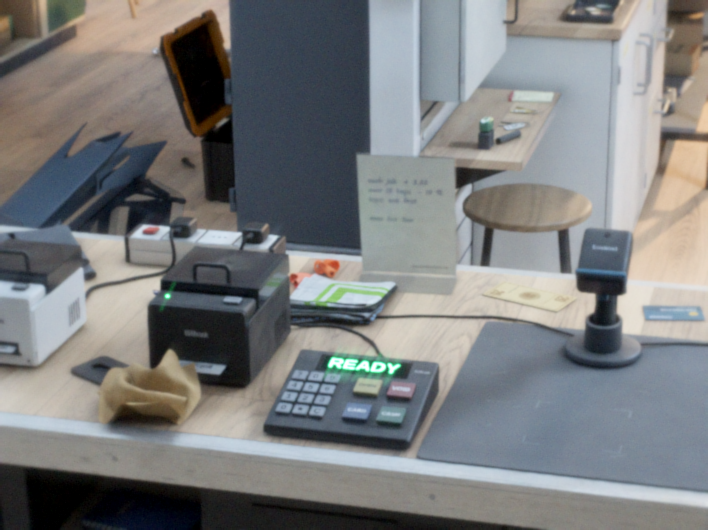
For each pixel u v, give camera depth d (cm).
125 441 215.0
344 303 249.7
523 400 223.4
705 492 200.3
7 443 219.9
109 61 736.3
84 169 404.6
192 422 219.1
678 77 618.3
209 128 561.7
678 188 565.6
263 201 430.7
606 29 423.4
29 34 733.9
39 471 241.4
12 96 684.3
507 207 406.5
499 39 410.7
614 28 423.0
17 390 228.8
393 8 368.8
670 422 216.9
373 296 254.0
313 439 214.2
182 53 560.5
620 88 433.6
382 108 377.4
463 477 204.3
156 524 229.8
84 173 403.8
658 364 233.6
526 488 202.3
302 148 422.9
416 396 217.7
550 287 261.4
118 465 216.6
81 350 241.0
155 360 230.1
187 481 214.6
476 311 252.8
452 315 250.4
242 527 218.5
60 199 398.2
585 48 427.1
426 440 212.9
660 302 255.2
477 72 387.5
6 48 718.1
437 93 378.1
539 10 443.1
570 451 209.7
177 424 218.6
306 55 414.1
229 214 546.4
